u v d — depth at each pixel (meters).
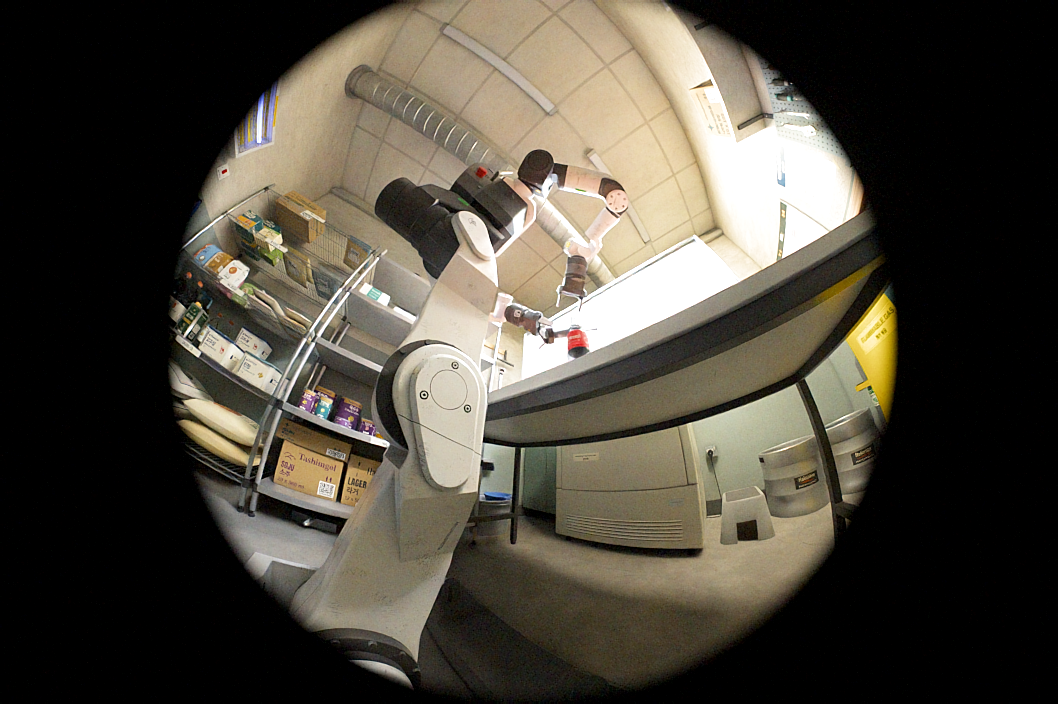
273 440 0.472
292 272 0.726
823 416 0.436
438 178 1.468
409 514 0.117
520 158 1.361
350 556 0.073
